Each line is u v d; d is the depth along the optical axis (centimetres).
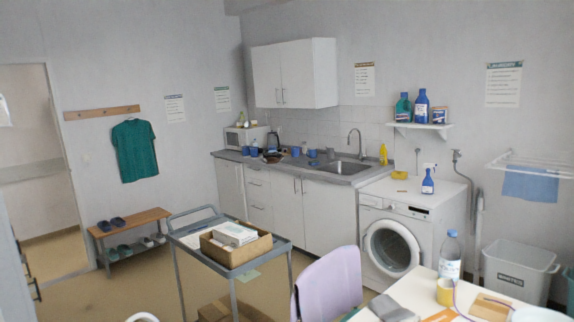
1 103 386.7
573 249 232.1
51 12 307.0
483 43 244.4
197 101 409.3
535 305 221.3
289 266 204.4
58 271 359.1
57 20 310.5
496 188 258.4
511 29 230.8
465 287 164.2
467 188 268.6
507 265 226.8
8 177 398.9
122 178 357.4
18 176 404.8
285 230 358.8
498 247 255.2
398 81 296.6
